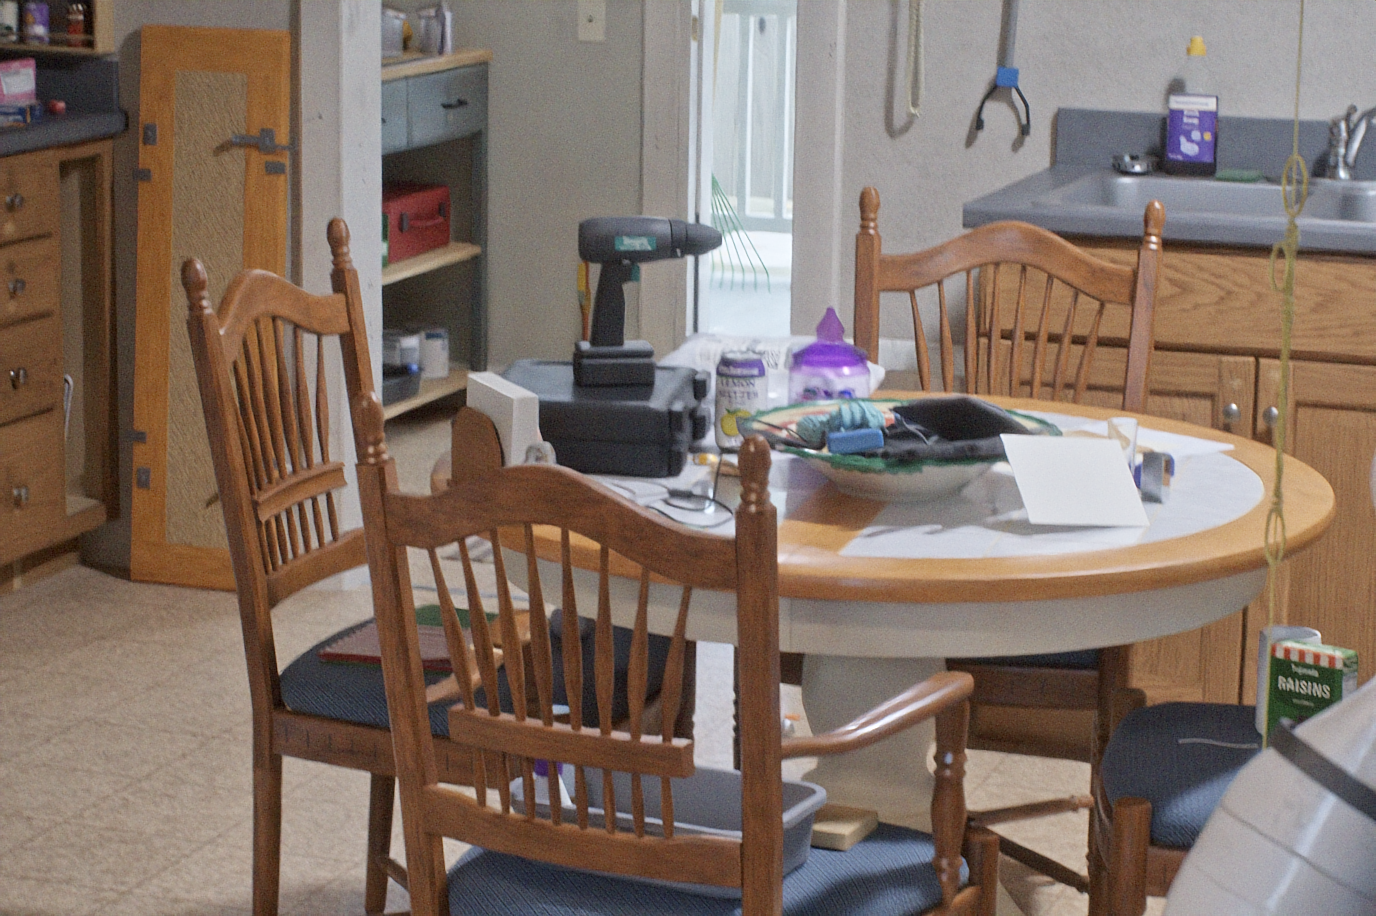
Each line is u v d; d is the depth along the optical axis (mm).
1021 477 3806
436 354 8324
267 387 4327
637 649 3177
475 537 7095
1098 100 5937
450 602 3276
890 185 6095
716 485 3864
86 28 6551
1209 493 4010
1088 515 3807
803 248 6159
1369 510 5277
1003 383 5442
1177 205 5750
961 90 6018
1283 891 1585
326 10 6396
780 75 10576
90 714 5744
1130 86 5913
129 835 5106
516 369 4254
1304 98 5813
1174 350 5356
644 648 3178
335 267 4487
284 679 4210
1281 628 3985
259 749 4204
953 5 5995
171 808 5240
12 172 6237
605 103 8248
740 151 10667
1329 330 5247
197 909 4784
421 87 7922
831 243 6133
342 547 4454
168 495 6611
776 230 10671
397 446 8019
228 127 6479
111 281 6656
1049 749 5629
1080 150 5942
